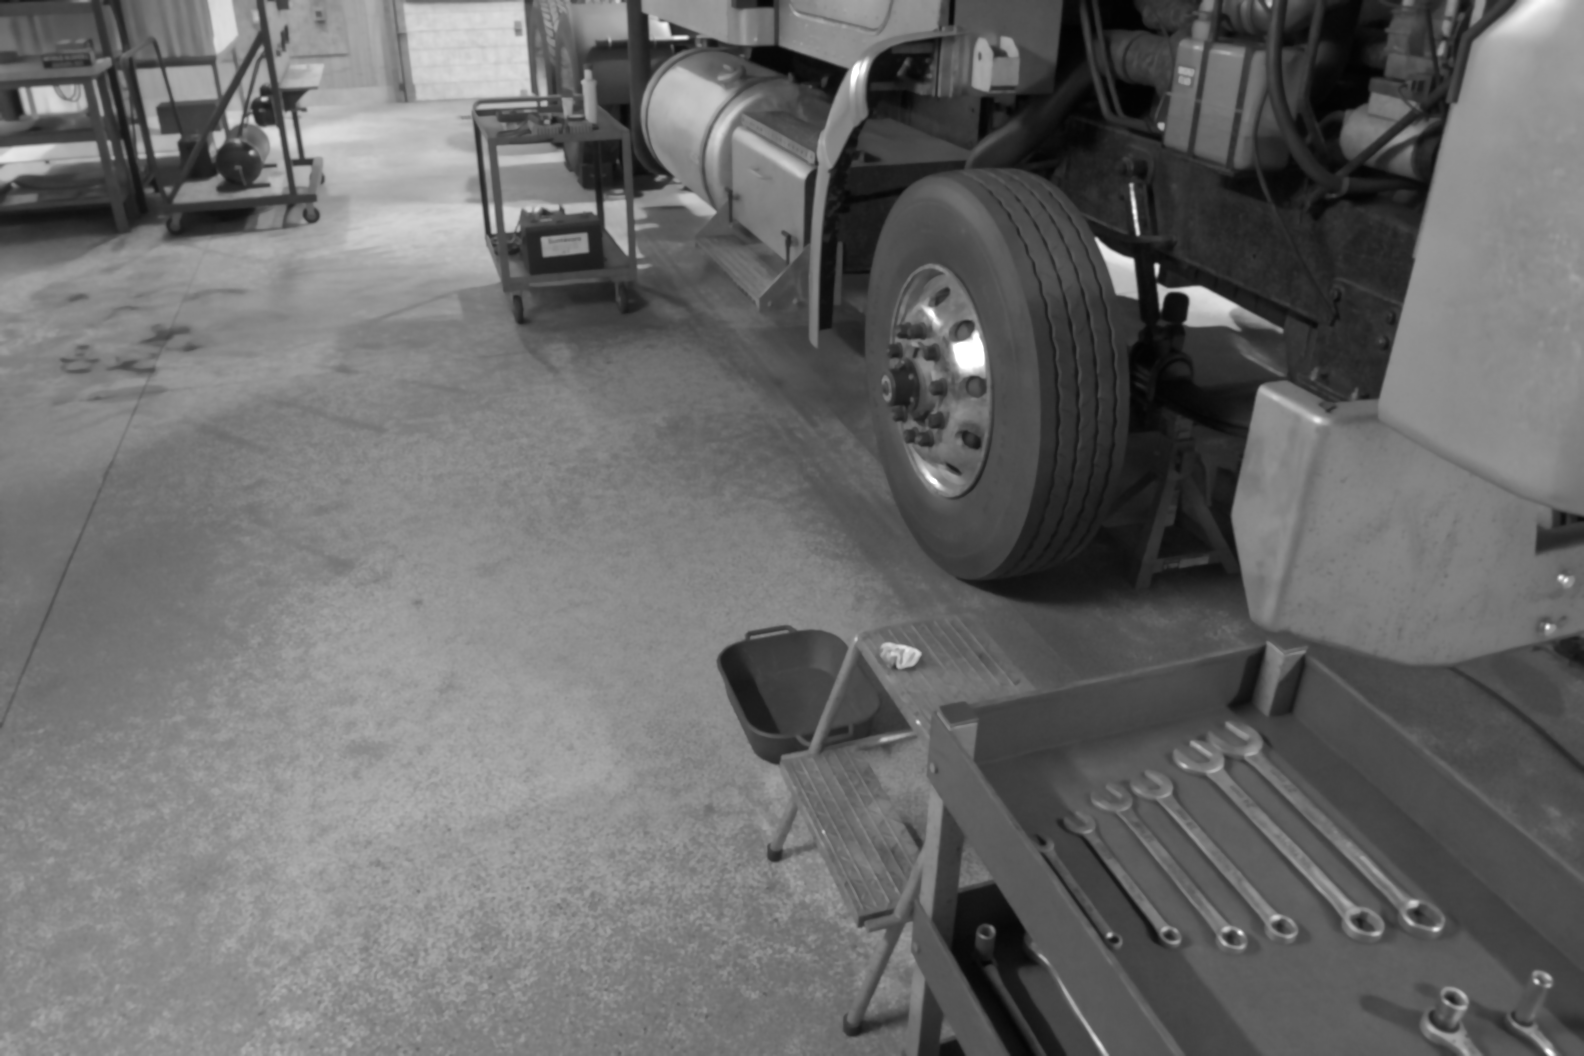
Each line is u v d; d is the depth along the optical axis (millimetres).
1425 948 1031
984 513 2757
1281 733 1307
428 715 2590
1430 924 1056
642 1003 1914
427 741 2510
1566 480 1222
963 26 2927
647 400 4236
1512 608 1861
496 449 3849
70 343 4758
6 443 3866
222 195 6407
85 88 6007
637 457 3802
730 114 4522
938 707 1195
